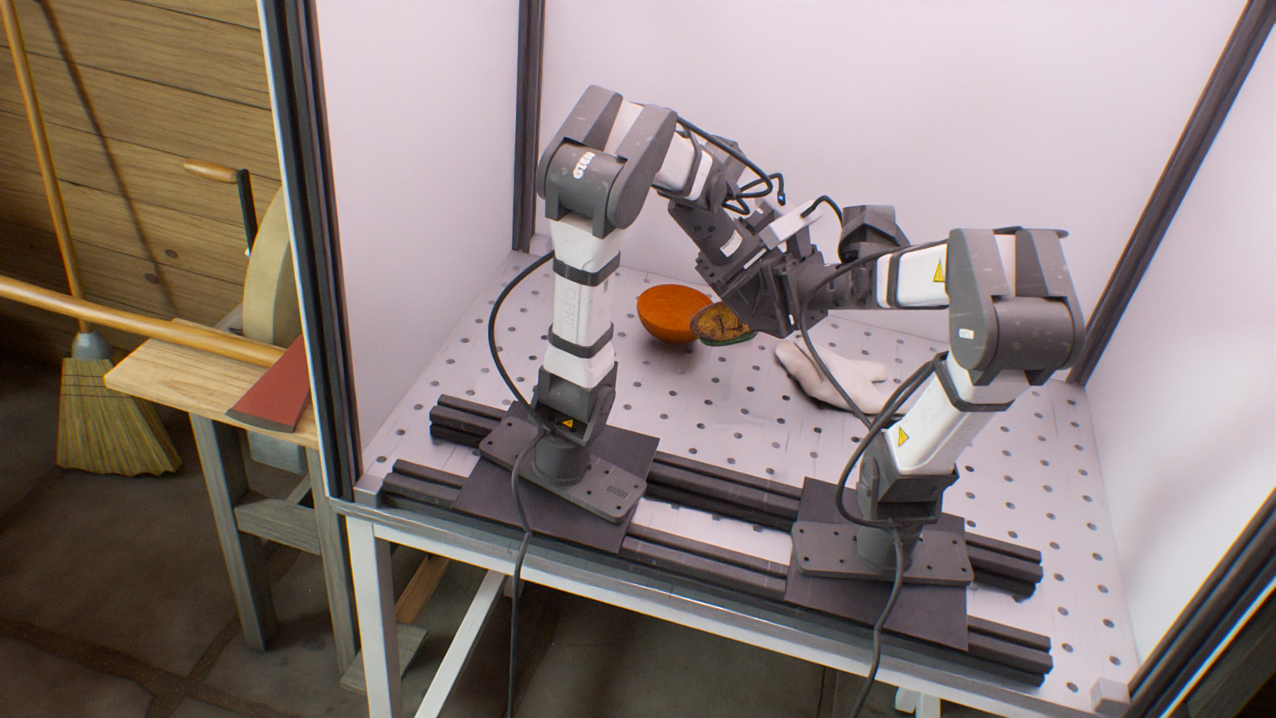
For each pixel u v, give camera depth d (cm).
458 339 136.7
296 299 148.7
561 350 100.2
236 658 193.3
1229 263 107.0
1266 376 93.1
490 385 129.6
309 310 93.9
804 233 114.9
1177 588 100.4
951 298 82.0
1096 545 118.7
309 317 94.4
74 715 180.0
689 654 206.3
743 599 104.6
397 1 97.3
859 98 130.9
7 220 225.8
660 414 128.9
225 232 208.5
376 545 116.1
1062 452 132.2
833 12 125.1
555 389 104.0
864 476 101.8
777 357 142.1
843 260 113.0
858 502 102.9
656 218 150.0
